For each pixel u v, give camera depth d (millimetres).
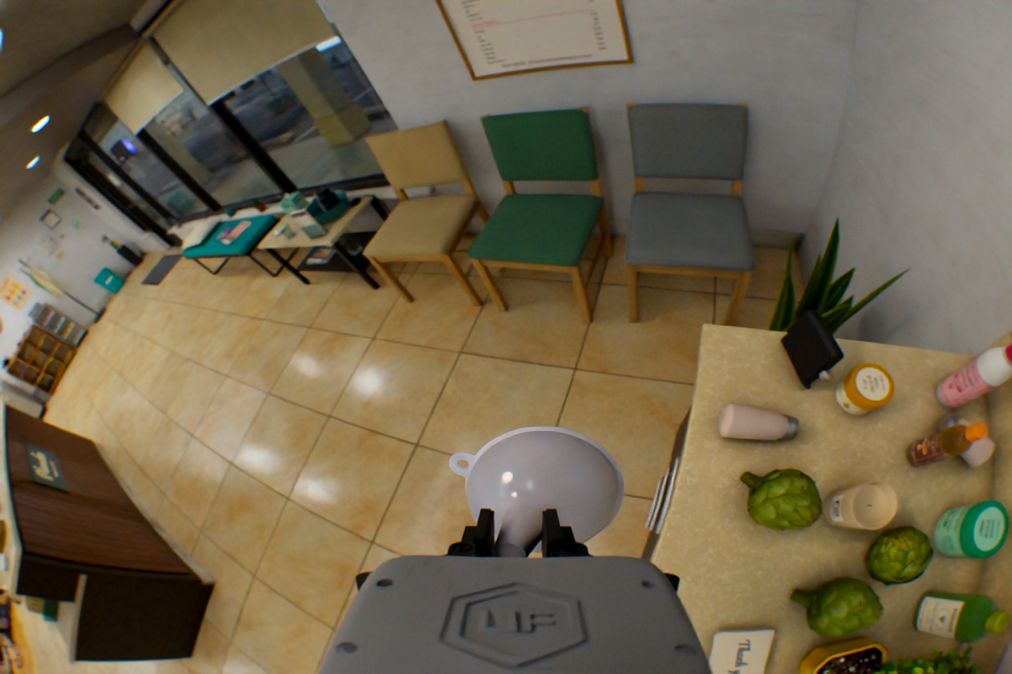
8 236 2640
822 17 609
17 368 2978
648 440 1316
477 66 1248
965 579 184
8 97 611
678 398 1378
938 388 371
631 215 1392
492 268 2088
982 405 321
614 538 1130
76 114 1536
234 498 1617
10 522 567
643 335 1588
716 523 408
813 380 455
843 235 1056
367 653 61
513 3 945
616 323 1662
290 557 1350
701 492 441
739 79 974
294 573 1295
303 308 2377
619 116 1314
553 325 1750
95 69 1061
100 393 2774
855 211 943
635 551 1080
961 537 202
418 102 1494
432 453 1523
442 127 1460
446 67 1285
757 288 1551
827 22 616
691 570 379
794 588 312
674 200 1361
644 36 951
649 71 1081
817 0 561
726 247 1167
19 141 997
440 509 1362
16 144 990
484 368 1712
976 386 285
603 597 88
